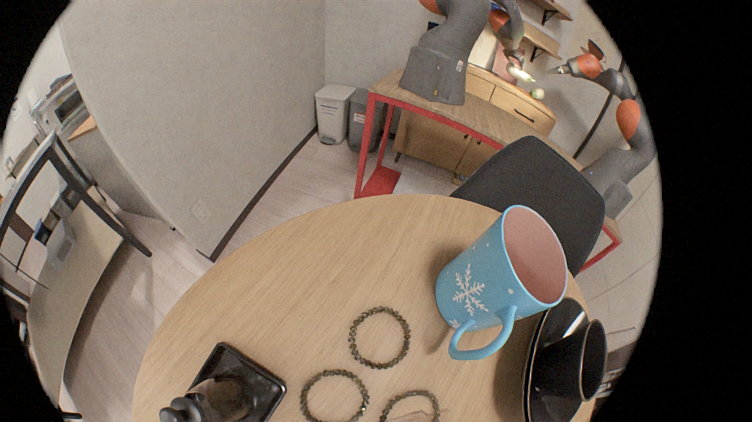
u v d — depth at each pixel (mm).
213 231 911
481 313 137
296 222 268
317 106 1322
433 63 423
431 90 482
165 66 390
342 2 875
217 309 198
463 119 464
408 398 145
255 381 153
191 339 174
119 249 963
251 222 1120
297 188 1268
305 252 244
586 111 515
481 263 137
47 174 670
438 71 444
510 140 431
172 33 340
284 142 1260
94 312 669
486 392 131
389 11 834
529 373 96
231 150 850
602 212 134
